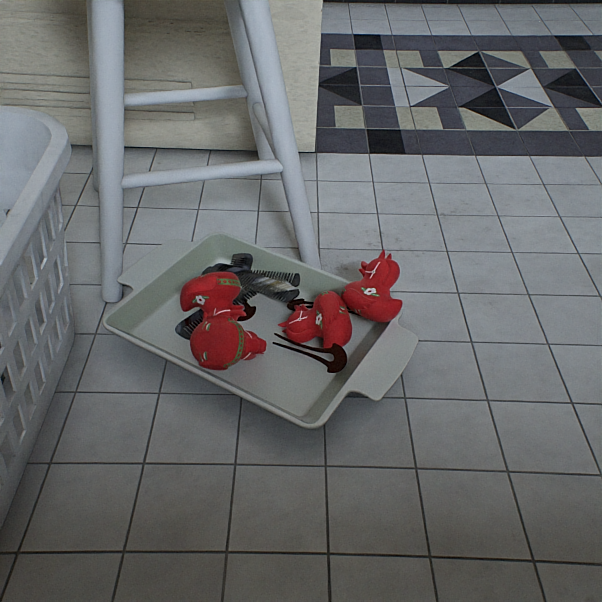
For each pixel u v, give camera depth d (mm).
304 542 679
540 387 842
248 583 648
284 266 957
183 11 1081
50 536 681
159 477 732
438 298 964
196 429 780
